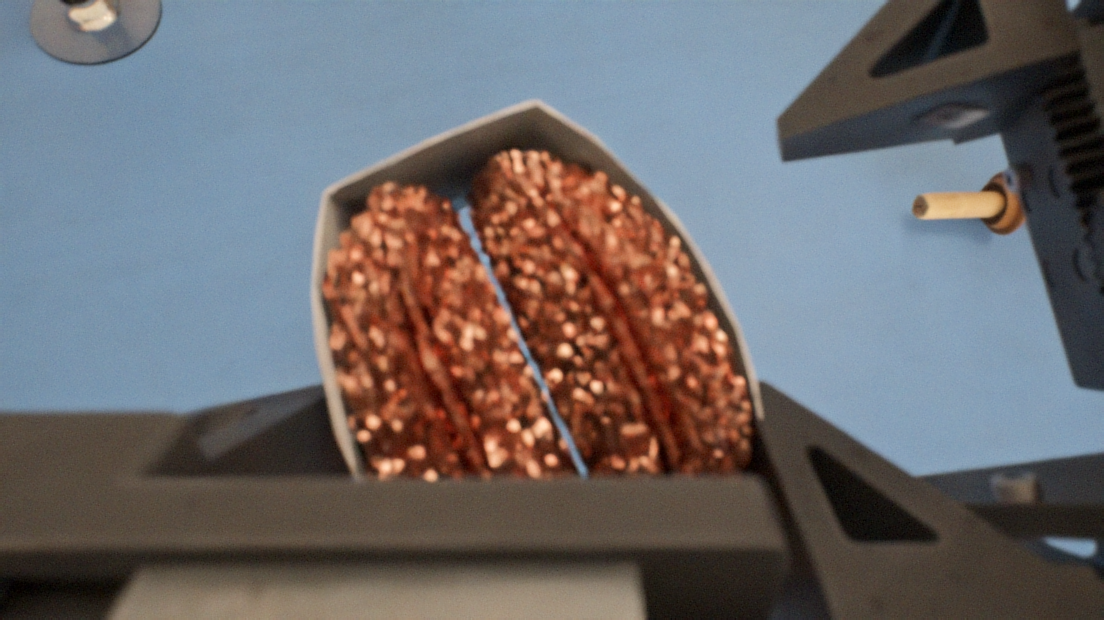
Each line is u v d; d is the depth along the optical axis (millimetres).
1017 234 423
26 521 53
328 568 51
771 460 93
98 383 335
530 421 92
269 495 55
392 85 414
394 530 51
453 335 94
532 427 94
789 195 416
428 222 101
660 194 406
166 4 417
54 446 60
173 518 53
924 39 121
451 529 51
